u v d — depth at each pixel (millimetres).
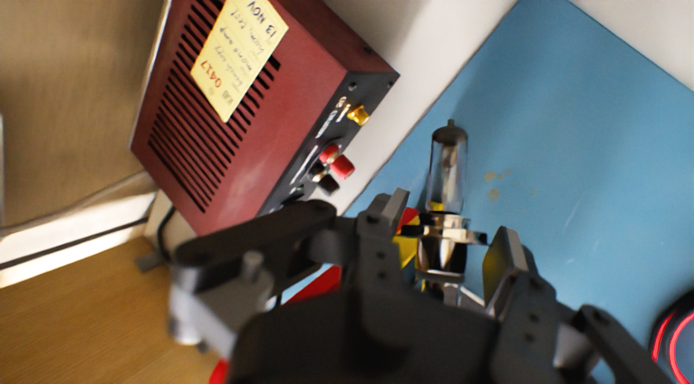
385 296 78
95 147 364
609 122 186
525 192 216
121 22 291
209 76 233
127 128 376
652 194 184
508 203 223
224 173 251
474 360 80
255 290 91
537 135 205
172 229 441
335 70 184
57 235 418
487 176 225
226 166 257
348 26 238
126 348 385
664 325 192
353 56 201
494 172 222
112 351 376
